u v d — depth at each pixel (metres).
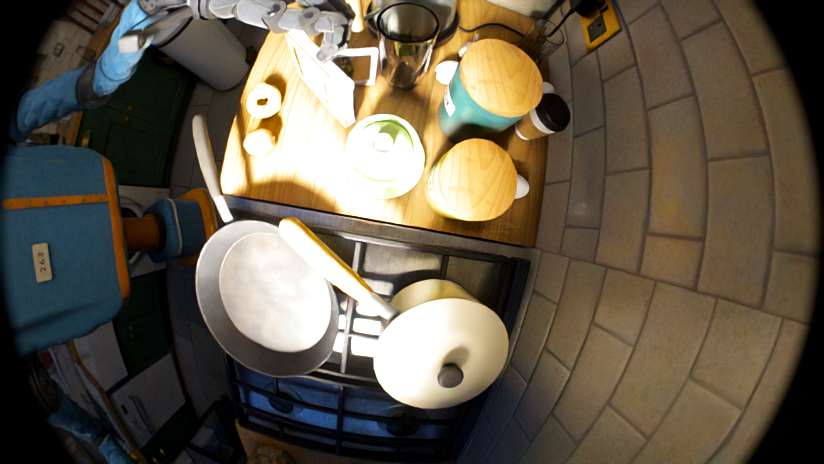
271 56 0.352
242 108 0.355
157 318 1.026
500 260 0.382
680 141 0.129
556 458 0.183
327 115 0.371
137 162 0.791
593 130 0.276
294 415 0.414
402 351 0.260
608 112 0.239
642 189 0.187
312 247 0.235
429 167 0.389
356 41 0.364
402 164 0.305
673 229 0.142
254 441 0.396
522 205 0.406
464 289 0.349
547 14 0.378
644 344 0.147
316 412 0.417
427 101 0.382
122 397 0.483
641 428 0.102
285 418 0.381
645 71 0.159
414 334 0.261
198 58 0.749
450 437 0.403
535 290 0.380
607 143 0.246
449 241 0.415
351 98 0.292
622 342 0.178
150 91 0.718
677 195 0.138
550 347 0.298
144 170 0.865
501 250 0.423
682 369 0.091
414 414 0.434
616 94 0.219
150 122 0.809
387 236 0.406
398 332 0.265
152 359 0.891
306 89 0.364
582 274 0.273
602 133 0.255
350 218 0.399
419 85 0.379
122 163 0.671
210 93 1.145
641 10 0.126
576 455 0.158
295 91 0.363
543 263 0.371
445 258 0.375
